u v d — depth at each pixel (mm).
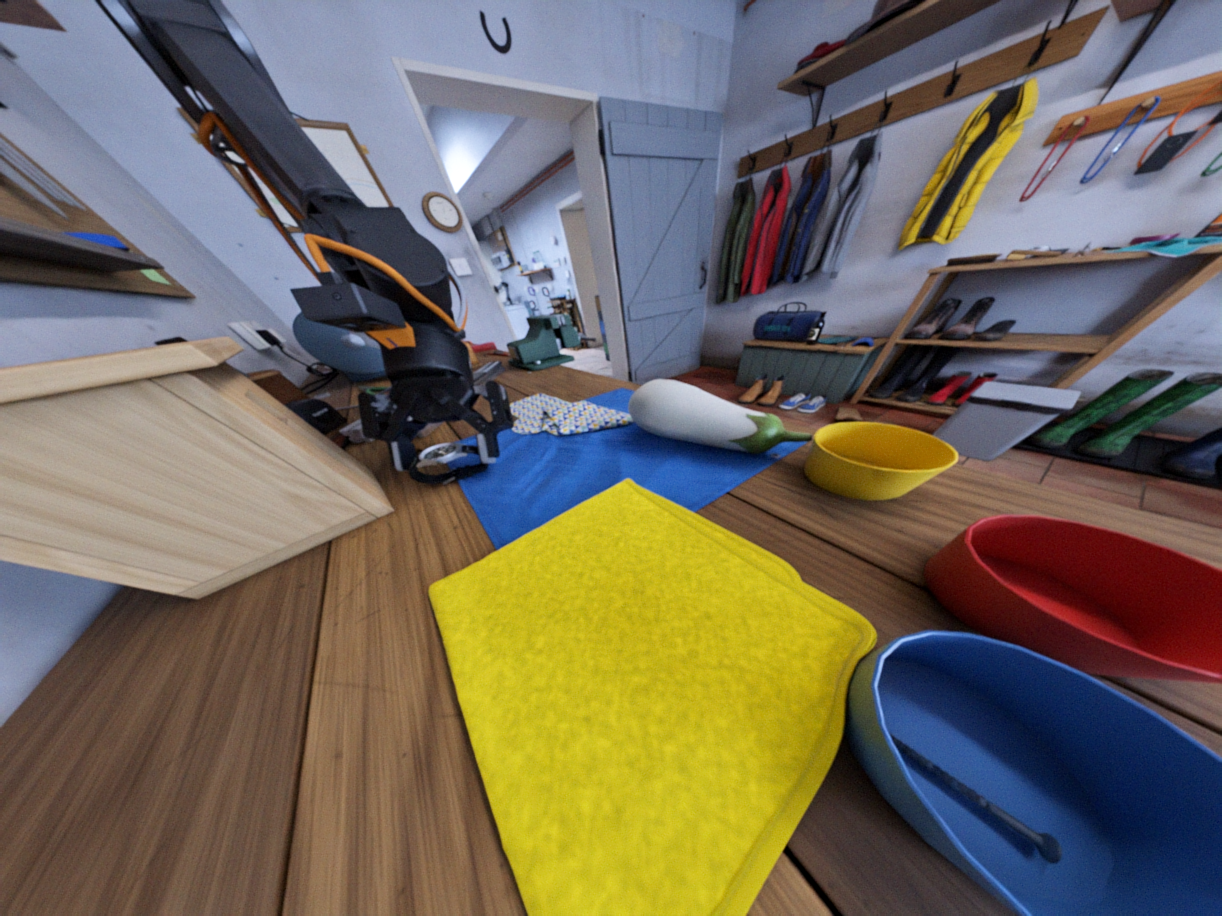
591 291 4041
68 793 119
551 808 98
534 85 1266
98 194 643
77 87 802
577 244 3586
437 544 218
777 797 95
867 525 187
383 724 127
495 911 85
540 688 128
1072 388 1429
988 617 121
